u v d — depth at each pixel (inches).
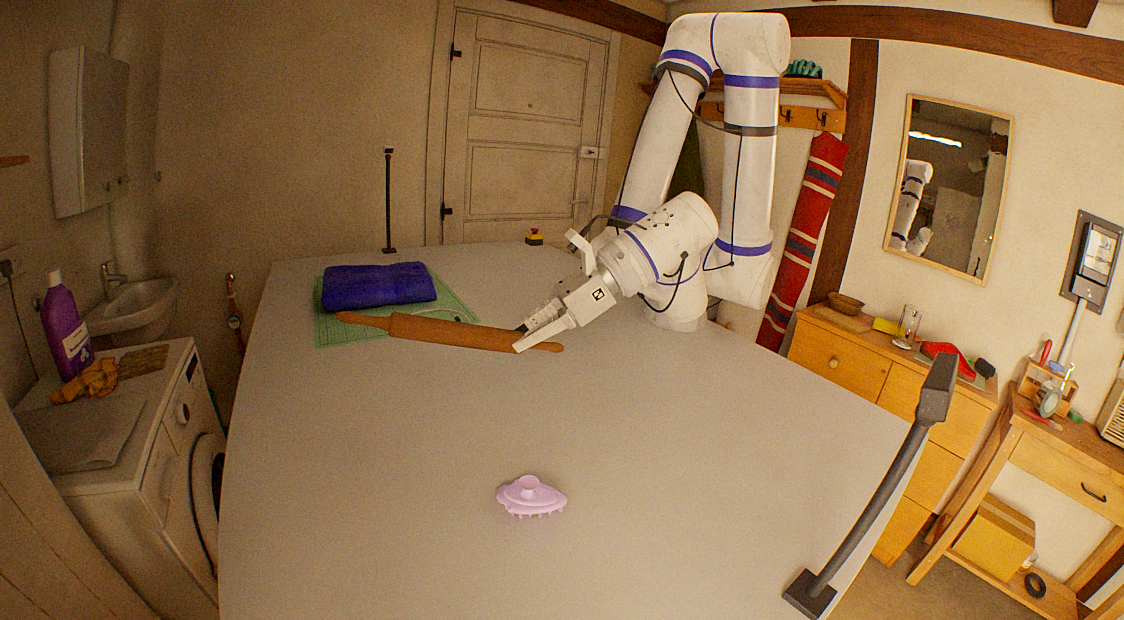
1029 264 35.96
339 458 21.90
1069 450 22.82
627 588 16.50
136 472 15.00
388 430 25.27
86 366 20.75
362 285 43.05
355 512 18.43
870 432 28.84
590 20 77.25
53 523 8.21
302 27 48.45
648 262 24.66
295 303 42.33
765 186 34.56
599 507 21.43
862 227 60.62
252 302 59.65
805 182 66.15
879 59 50.58
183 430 24.88
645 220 25.53
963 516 36.14
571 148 87.50
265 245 58.30
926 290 52.12
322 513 17.76
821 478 23.88
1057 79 24.71
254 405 24.48
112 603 10.41
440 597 14.91
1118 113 17.61
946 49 39.75
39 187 18.16
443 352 36.30
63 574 7.39
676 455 26.14
